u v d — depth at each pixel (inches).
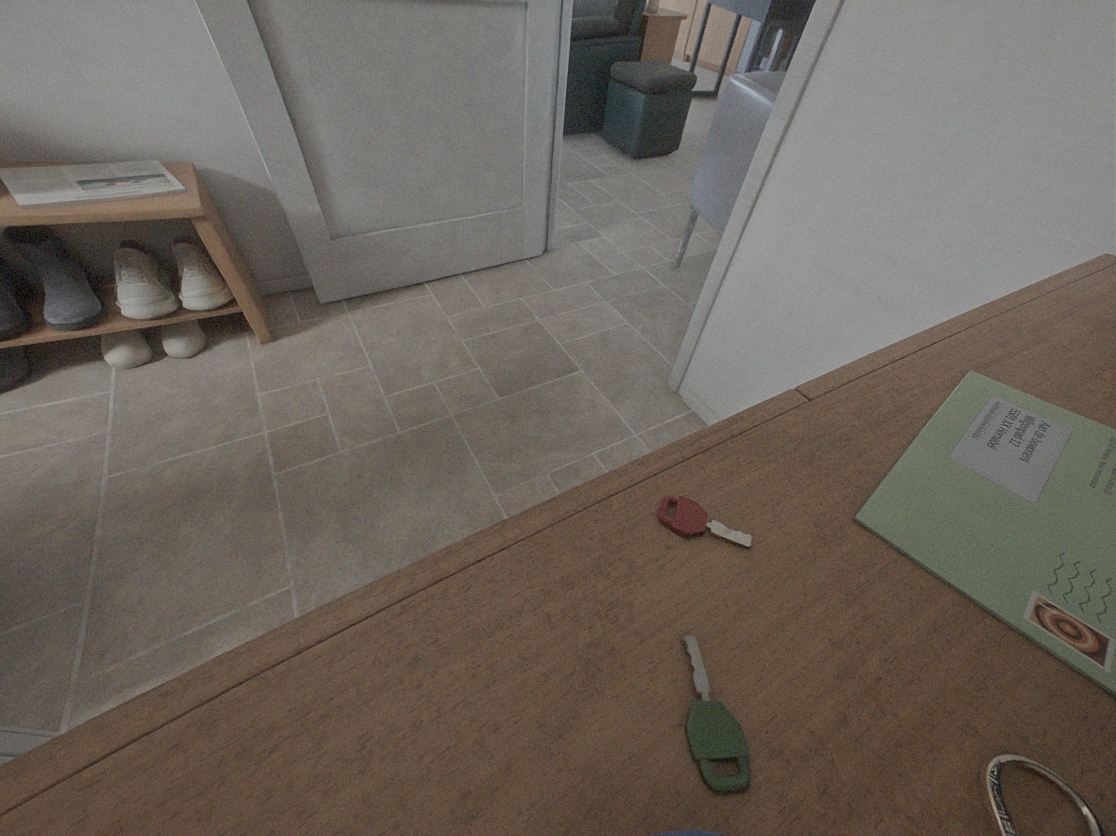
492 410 55.82
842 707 8.30
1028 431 13.41
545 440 53.21
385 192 62.30
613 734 7.68
